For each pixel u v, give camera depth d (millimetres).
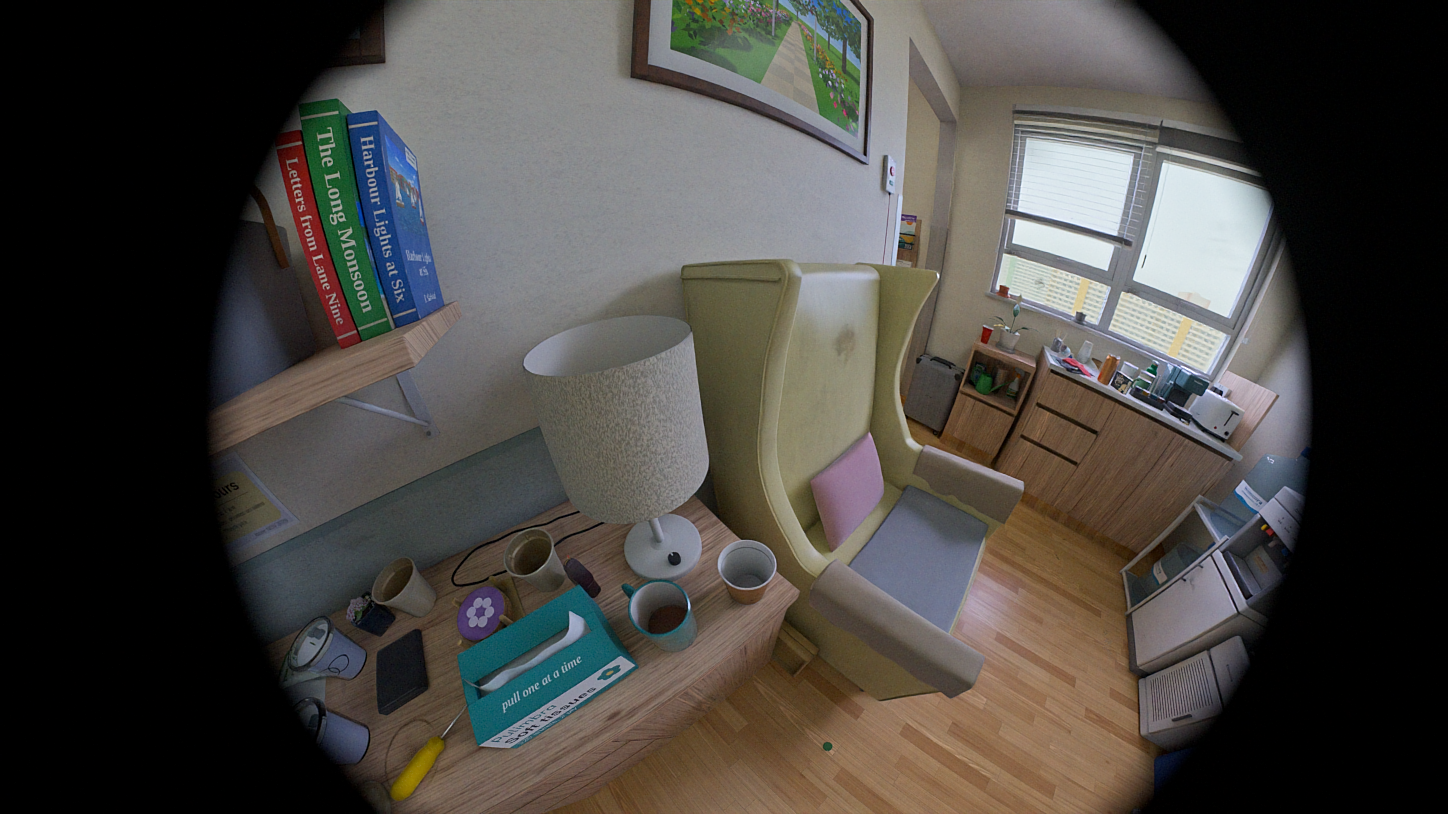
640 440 251
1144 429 751
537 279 357
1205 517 429
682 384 274
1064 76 568
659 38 256
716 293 452
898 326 885
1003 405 1528
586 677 221
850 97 573
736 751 555
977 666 333
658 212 447
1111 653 540
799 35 382
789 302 367
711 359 540
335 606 172
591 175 336
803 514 839
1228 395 468
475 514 389
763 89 423
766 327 395
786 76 432
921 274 787
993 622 846
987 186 1282
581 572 350
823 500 765
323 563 163
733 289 416
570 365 334
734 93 386
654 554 439
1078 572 922
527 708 171
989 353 1487
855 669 606
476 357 328
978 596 967
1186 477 586
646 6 205
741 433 560
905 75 681
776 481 609
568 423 221
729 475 675
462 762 119
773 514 605
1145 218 674
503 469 416
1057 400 1108
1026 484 1351
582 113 272
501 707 161
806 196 664
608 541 472
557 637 270
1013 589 953
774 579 436
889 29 516
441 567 334
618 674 264
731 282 413
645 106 324
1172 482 648
